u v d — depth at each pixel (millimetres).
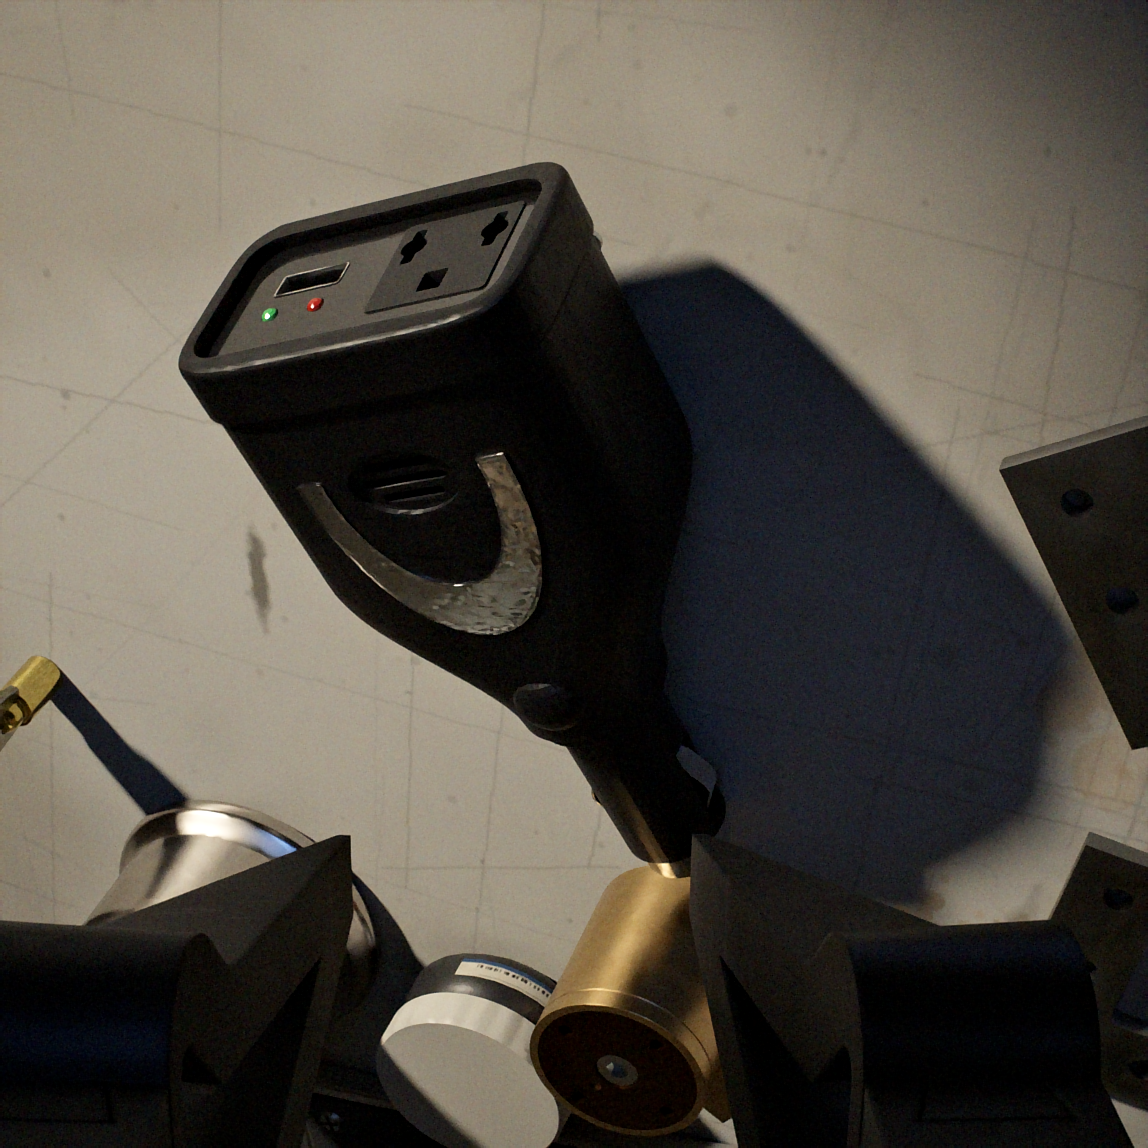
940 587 368
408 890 458
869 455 358
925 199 329
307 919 214
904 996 164
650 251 351
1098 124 312
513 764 426
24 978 164
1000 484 353
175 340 397
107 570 436
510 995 447
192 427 407
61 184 386
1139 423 334
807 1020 182
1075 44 307
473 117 349
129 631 444
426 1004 447
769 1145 202
